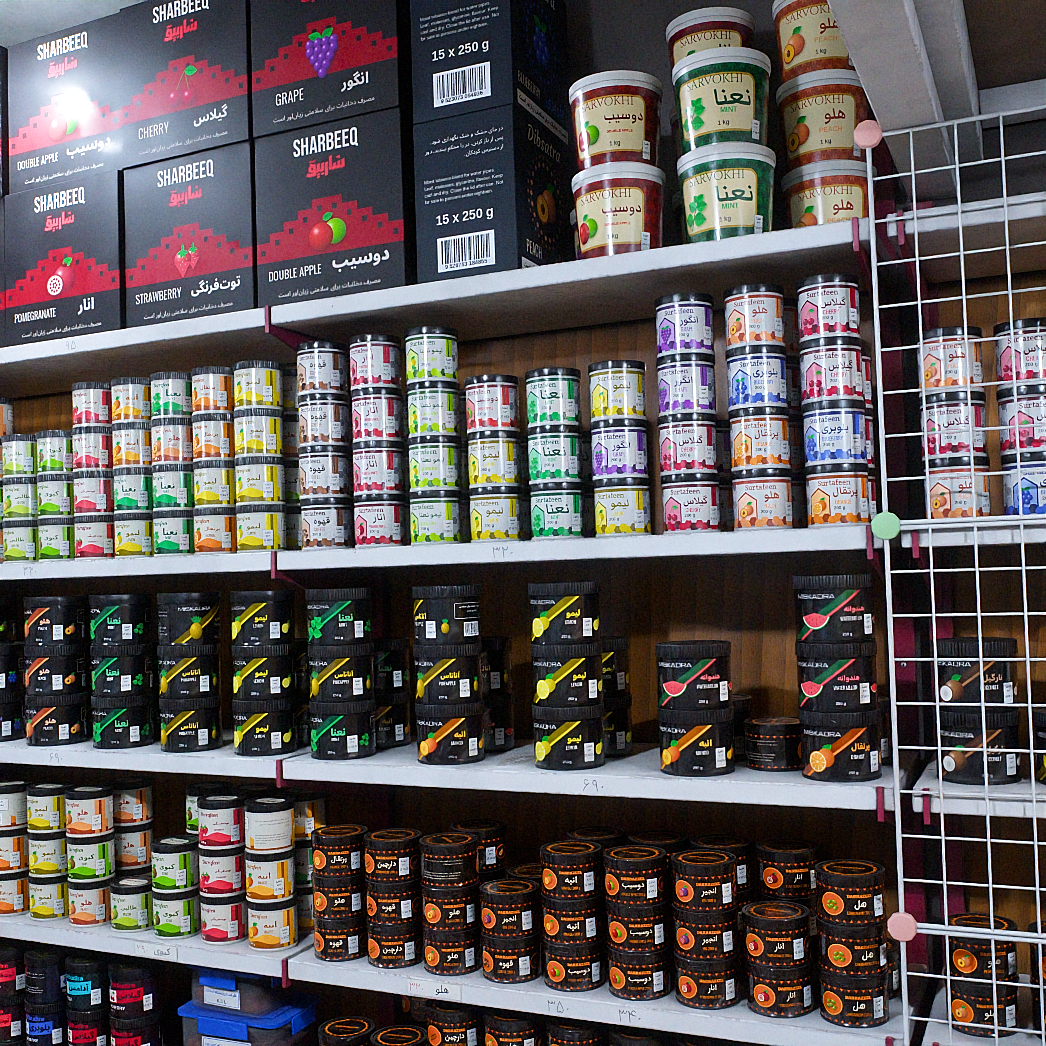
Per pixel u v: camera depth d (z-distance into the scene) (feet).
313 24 5.755
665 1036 4.998
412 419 5.486
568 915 5.108
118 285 6.242
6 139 6.675
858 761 4.640
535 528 5.232
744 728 5.052
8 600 7.279
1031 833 5.173
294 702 5.954
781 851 5.060
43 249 6.478
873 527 4.490
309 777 5.615
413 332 5.473
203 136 6.029
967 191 5.351
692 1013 4.814
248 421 5.871
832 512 4.666
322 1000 6.707
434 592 5.406
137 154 6.217
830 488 4.671
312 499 5.688
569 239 5.890
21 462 6.556
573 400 5.226
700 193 4.928
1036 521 4.259
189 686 6.043
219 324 5.891
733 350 4.864
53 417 7.660
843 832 5.513
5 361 6.513
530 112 5.502
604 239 5.099
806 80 5.165
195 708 6.044
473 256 5.391
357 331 5.991
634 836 5.439
